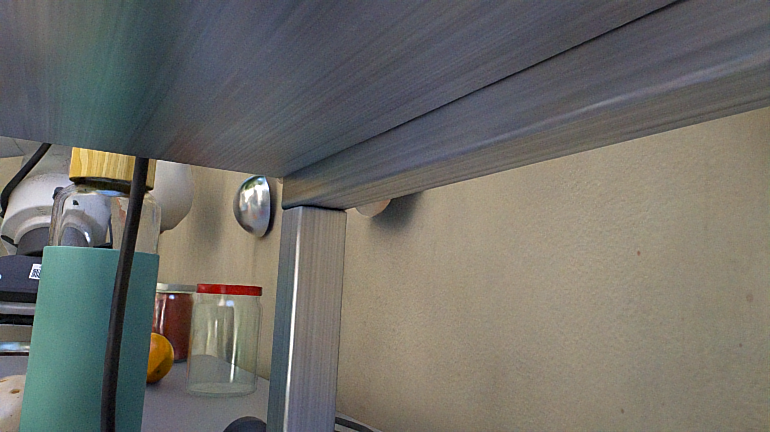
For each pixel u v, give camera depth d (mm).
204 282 1358
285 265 272
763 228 300
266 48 137
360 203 255
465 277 510
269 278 962
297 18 121
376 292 645
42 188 534
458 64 140
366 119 187
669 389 335
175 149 240
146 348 374
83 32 133
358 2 113
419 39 128
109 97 178
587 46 126
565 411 398
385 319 621
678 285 337
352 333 683
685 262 335
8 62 153
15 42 140
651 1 108
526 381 433
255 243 1050
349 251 715
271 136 213
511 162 169
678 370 331
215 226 1327
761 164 305
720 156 324
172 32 130
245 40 133
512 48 130
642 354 352
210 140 223
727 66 99
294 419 253
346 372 685
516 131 143
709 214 326
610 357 371
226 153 243
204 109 185
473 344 490
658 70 110
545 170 440
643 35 114
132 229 277
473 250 505
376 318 638
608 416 368
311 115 186
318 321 263
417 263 579
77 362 339
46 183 539
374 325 640
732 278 311
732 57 98
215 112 187
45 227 522
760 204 303
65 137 229
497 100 150
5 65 155
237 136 215
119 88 169
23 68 157
